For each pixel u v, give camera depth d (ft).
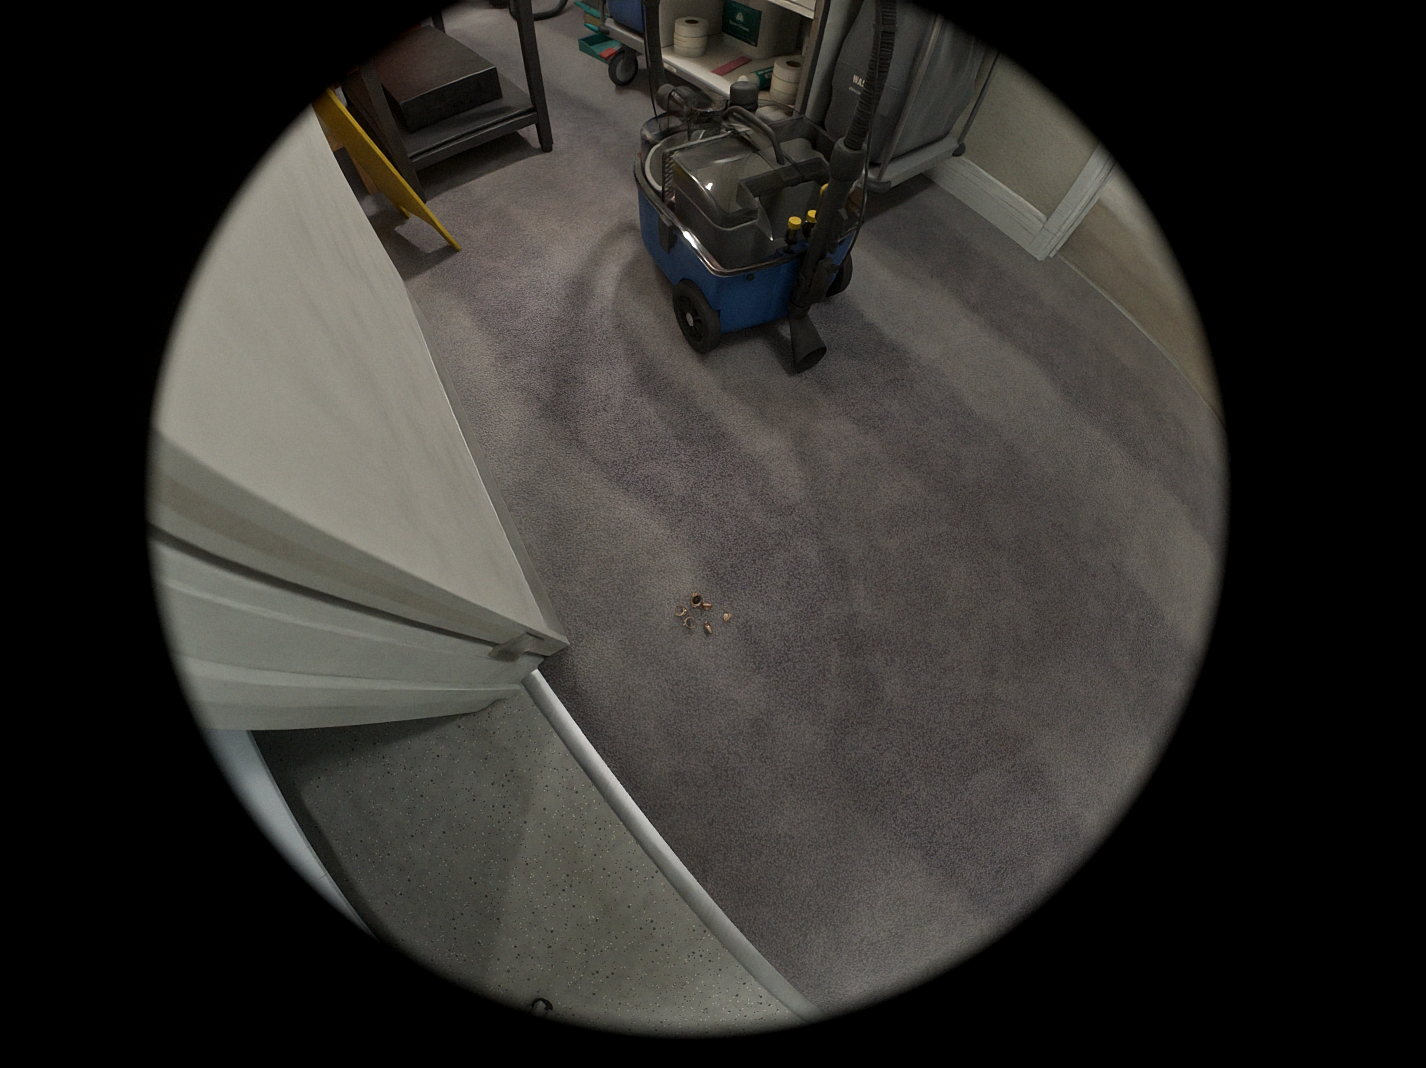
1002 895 2.348
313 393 0.908
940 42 2.733
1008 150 4.013
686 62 4.312
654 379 3.583
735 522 3.178
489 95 4.147
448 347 3.612
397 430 1.427
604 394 3.511
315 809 2.362
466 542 1.624
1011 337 3.968
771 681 2.805
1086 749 2.690
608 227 4.201
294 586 0.844
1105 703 2.805
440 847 2.360
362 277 1.877
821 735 2.700
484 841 2.393
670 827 2.480
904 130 3.365
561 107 5.001
